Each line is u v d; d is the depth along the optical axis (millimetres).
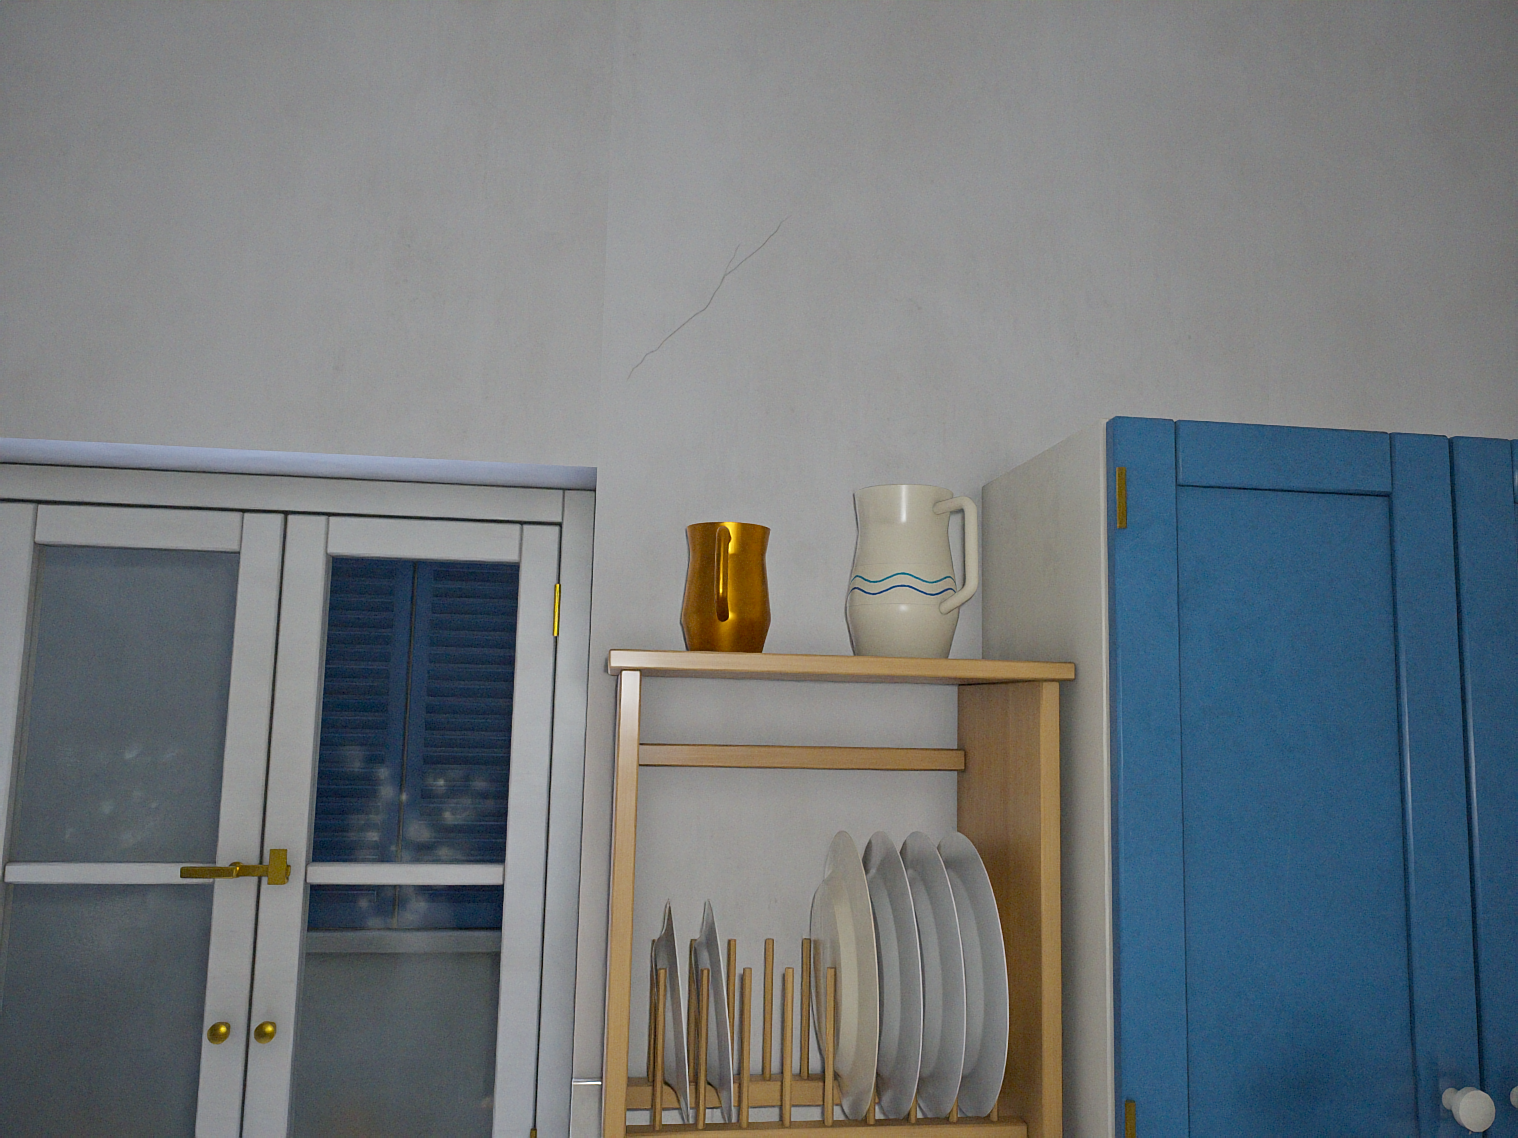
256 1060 1215
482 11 1242
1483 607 957
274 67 1204
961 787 1188
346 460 1197
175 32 1194
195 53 1194
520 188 1225
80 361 1144
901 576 1048
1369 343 1341
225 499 1272
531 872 1275
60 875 1216
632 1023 1143
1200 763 915
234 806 1241
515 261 1215
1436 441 969
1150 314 1308
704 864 1170
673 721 1182
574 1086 1120
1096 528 950
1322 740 931
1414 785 930
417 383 1186
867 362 1255
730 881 1172
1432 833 927
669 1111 1129
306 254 1186
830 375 1248
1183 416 1299
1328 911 915
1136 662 910
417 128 1217
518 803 1281
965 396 1266
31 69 1170
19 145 1160
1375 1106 902
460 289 1204
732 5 1282
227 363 1163
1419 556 954
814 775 1196
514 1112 1244
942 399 1262
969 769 1164
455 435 1186
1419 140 1382
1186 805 909
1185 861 904
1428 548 956
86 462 1239
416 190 1209
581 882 1152
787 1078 955
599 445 1205
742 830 1179
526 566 1313
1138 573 919
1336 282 1345
